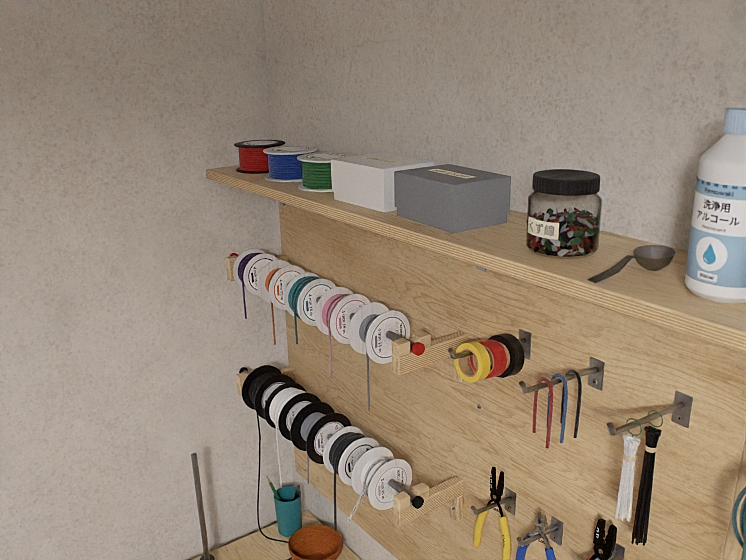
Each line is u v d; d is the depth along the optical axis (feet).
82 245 4.377
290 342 5.153
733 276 2.006
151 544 5.201
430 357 3.419
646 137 2.632
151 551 5.215
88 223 4.366
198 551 5.469
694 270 2.087
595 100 2.779
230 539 5.626
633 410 2.817
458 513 3.855
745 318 1.944
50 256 4.277
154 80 4.388
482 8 3.152
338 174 3.454
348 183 3.405
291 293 4.023
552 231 2.476
